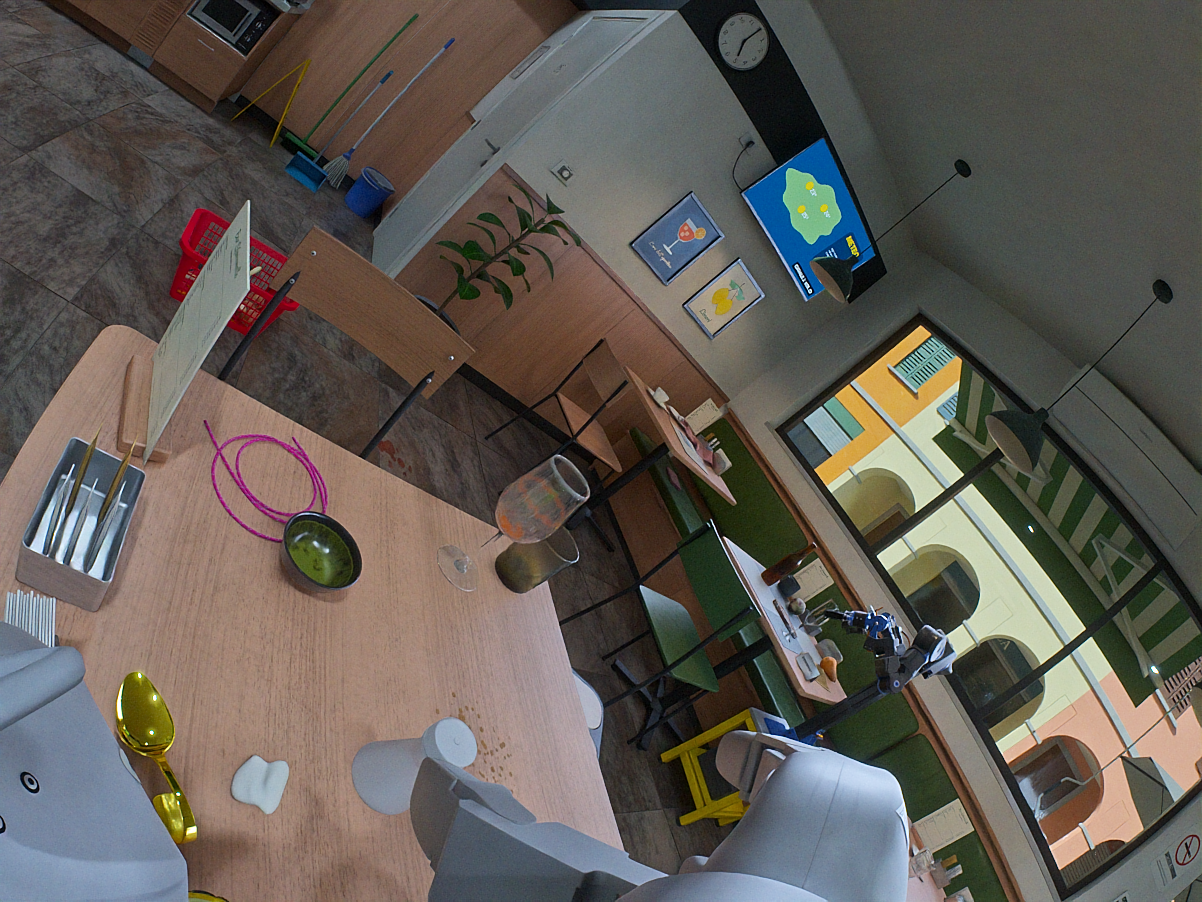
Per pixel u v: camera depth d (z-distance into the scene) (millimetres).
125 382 450
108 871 62
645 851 1654
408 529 683
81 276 1276
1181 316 1260
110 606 324
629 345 3313
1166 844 1043
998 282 2592
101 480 359
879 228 3137
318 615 487
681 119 2430
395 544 645
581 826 553
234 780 315
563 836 106
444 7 3000
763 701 2303
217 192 2210
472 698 573
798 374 3574
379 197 3470
